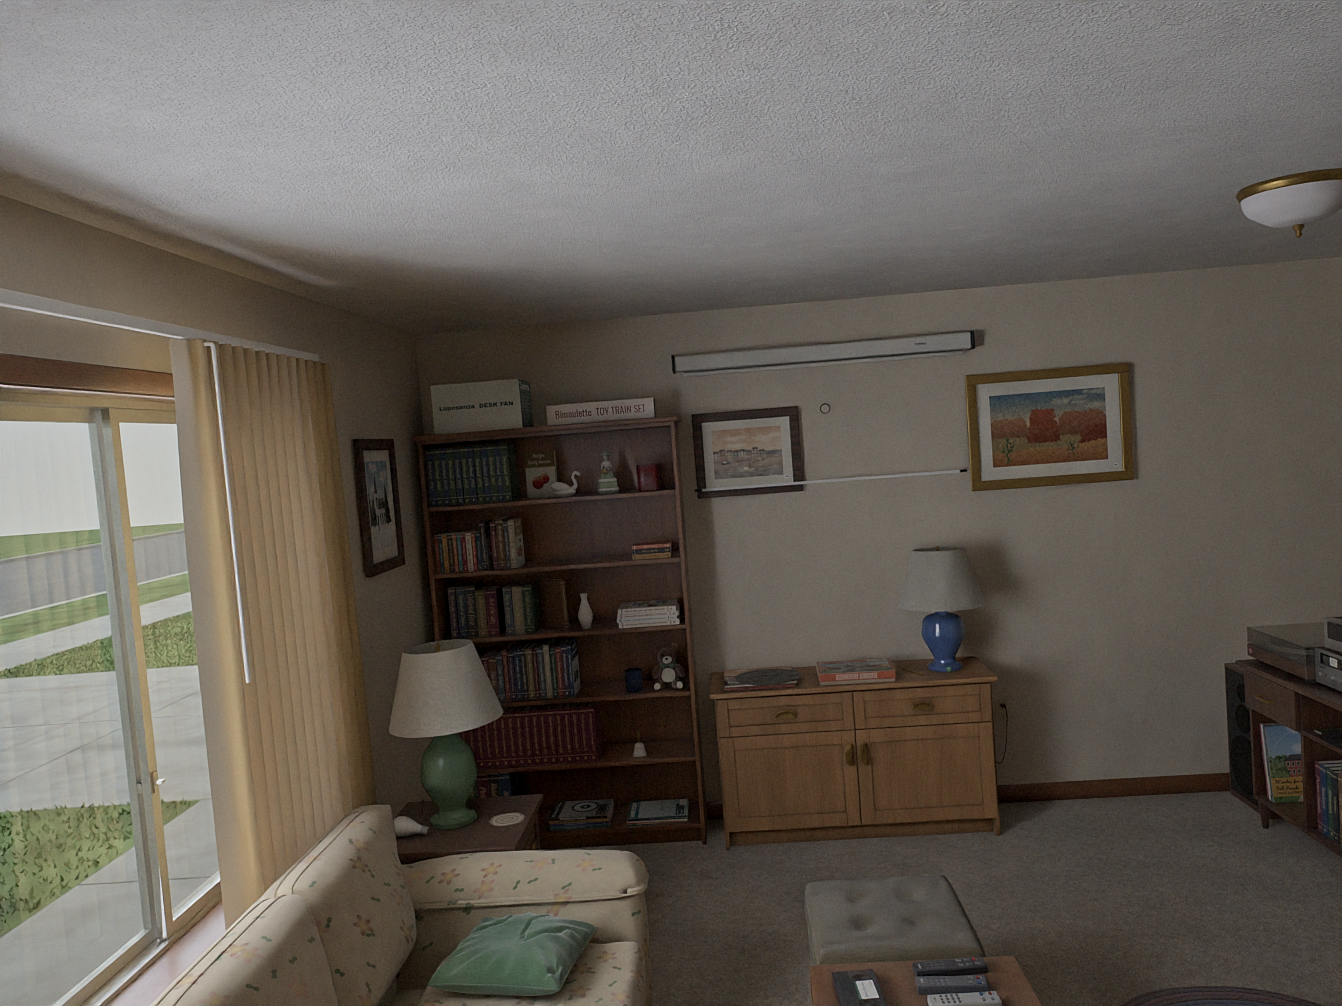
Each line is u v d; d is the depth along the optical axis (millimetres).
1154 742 4791
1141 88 1954
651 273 3614
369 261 3029
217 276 2959
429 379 4838
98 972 2443
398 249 2891
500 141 1972
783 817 4475
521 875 2981
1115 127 2209
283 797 2802
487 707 3365
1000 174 2550
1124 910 3717
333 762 3136
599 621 4805
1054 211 3067
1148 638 4761
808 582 4817
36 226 2188
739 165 2276
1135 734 4793
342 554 3365
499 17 1418
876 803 4459
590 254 3177
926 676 4464
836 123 2022
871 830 4532
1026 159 2422
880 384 4741
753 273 3786
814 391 4757
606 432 4793
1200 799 4703
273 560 2835
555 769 4624
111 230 2439
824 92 1832
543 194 2399
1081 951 3457
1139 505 4722
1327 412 4656
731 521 4815
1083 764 4814
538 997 2657
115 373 2407
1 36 1367
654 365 4784
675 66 1651
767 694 4422
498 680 4635
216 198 2226
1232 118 2213
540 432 4513
